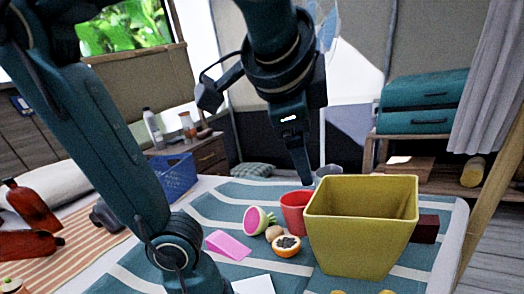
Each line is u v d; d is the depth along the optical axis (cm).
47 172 123.2
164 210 33.5
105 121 25.7
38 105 23.0
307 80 25.0
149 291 65.5
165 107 192.0
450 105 130.8
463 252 87.7
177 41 194.3
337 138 218.0
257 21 20.3
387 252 47.3
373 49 170.7
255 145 264.8
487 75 60.2
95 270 78.1
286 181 100.4
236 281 60.9
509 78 58.8
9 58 20.9
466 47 149.3
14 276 83.1
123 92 167.9
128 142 28.6
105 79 158.6
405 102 139.3
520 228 144.3
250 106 239.4
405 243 44.7
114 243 88.0
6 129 130.1
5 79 131.8
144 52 170.8
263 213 71.9
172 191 102.4
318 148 231.6
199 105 27.4
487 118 64.0
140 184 29.0
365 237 46.4
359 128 204.7
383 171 190.6
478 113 65.0
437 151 187.1
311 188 91.8
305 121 27.7
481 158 157.8
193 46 206.4
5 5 18.3
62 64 22.5
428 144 187.1
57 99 22.8
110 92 162.1
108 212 89.0
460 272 93.1
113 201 29.2
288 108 26.1
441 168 178.7
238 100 242.7
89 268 79.5
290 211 66.0
